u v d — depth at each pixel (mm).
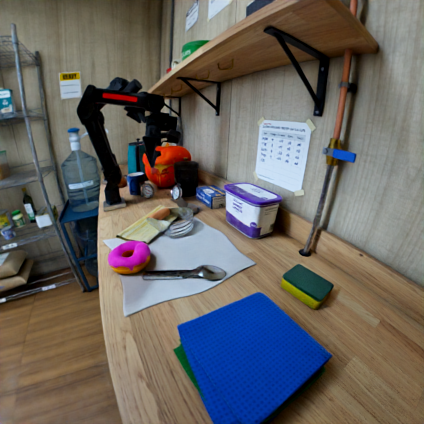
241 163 745
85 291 1417
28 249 1341
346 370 244
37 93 914
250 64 467
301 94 440
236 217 596
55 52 844
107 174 645
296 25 233
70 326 1119
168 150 852
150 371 237
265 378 198
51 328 1066
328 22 205
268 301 304
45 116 1000
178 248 507
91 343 1049
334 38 248
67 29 803
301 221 545
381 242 375
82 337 1070
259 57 406
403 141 283
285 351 229
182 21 828
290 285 382
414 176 284
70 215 1186
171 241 534
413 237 311
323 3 164
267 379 197
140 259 405
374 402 195
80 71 1008
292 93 461
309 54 334
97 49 987
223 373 202
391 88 264
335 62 333
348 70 293
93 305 1317
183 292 377
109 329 286
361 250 417
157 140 596
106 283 376
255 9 328
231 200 593
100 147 591
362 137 351
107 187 660
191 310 342
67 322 1140
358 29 206
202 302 361
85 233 1594
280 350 231
